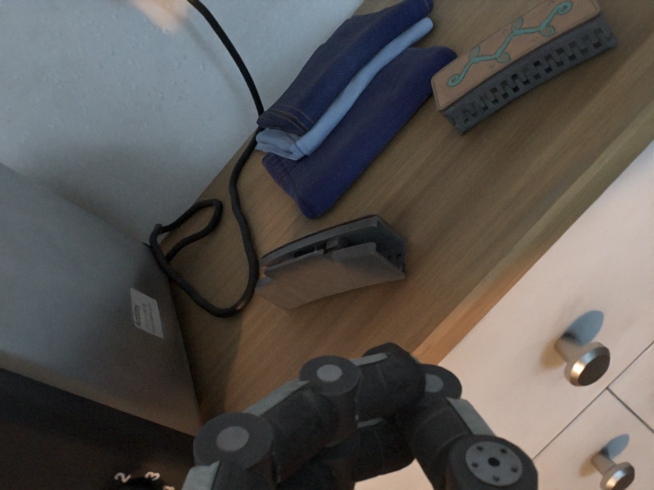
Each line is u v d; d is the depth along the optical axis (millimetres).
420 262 294
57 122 485
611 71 271
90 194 526
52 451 254
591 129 261
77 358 286
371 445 196
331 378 180
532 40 282
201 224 516
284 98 454
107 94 489
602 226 289
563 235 281
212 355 388
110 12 460
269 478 156
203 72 511
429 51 369
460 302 262
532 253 260
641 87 253
